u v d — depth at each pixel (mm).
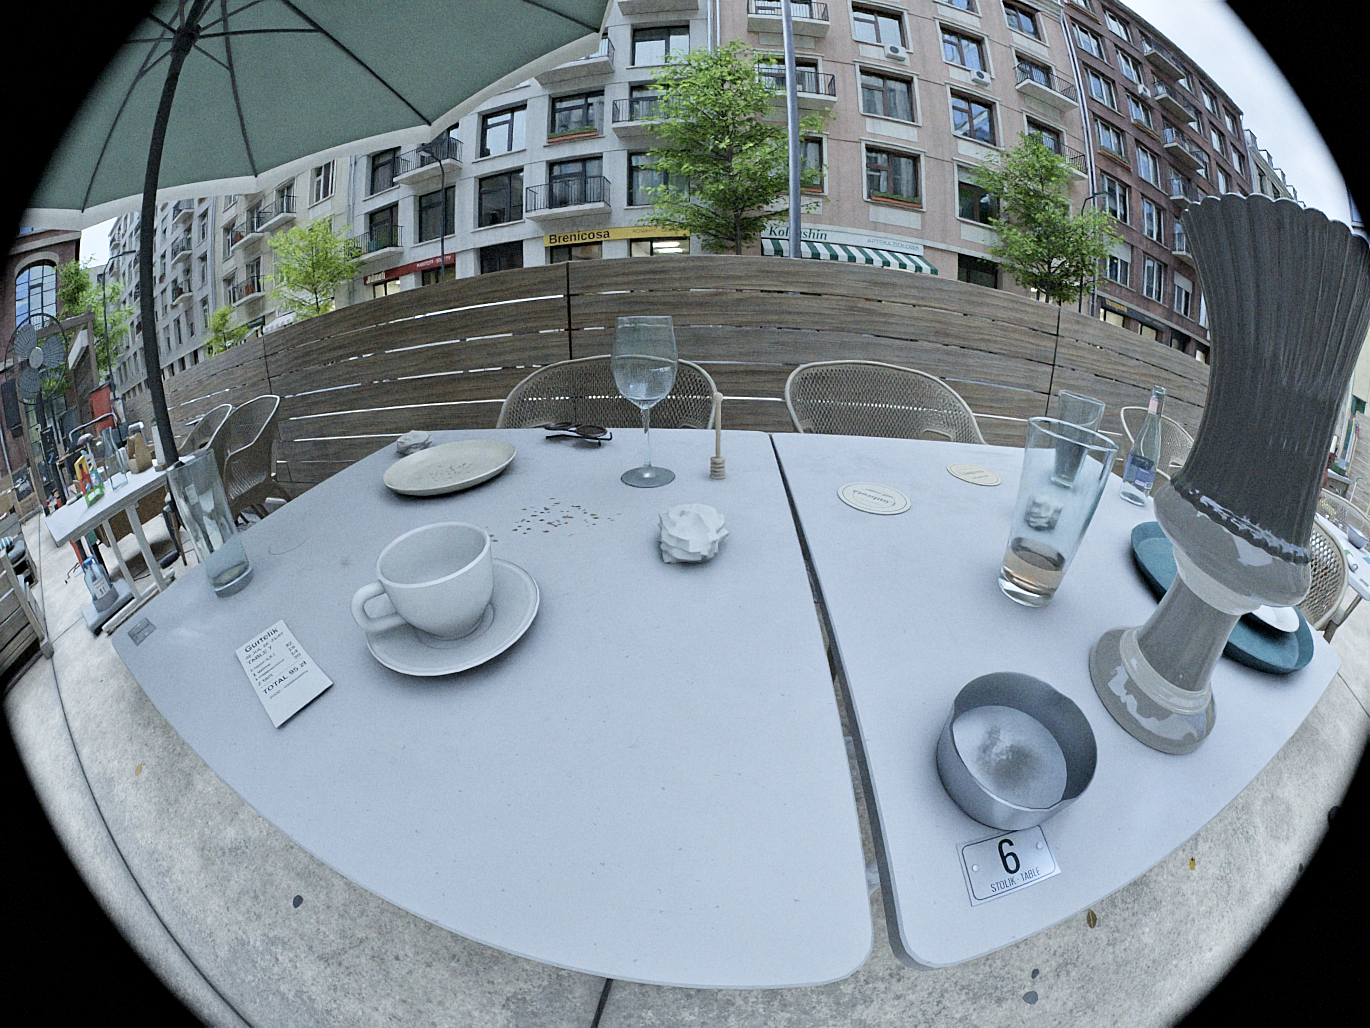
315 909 354
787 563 381
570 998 363
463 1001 304
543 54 1079
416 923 429
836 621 305
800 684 251
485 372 1548
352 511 465
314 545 381
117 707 427
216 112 534
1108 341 1245
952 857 129
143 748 397
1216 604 120
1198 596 136
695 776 193
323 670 224
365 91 1009
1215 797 74
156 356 489
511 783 180
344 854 114
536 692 242
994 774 162
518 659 267
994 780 160
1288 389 61
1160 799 101
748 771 195
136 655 150
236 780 119
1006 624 280
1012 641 261
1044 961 270
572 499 505
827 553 394
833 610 318
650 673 262
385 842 129
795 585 350
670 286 1386
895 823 155
